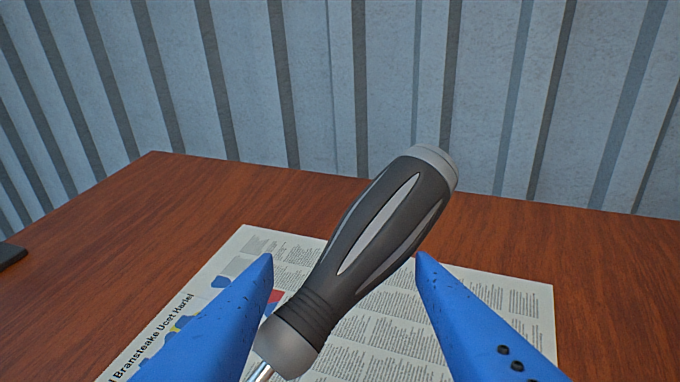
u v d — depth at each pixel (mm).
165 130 1271
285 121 1101
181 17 1052
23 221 1900
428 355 423
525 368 91
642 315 451
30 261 590
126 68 1248
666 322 441
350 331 454
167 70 1194
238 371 114
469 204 648
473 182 1016
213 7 1041
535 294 484
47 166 1600
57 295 529
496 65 867
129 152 1395
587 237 565
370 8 903
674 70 734
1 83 1504
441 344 127
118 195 733
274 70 1029
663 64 736
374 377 406
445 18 829
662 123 781
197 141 1288
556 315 457
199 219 655
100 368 433
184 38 1119
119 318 490
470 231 591
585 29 779
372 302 488
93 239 626
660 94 759
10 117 1586
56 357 448
